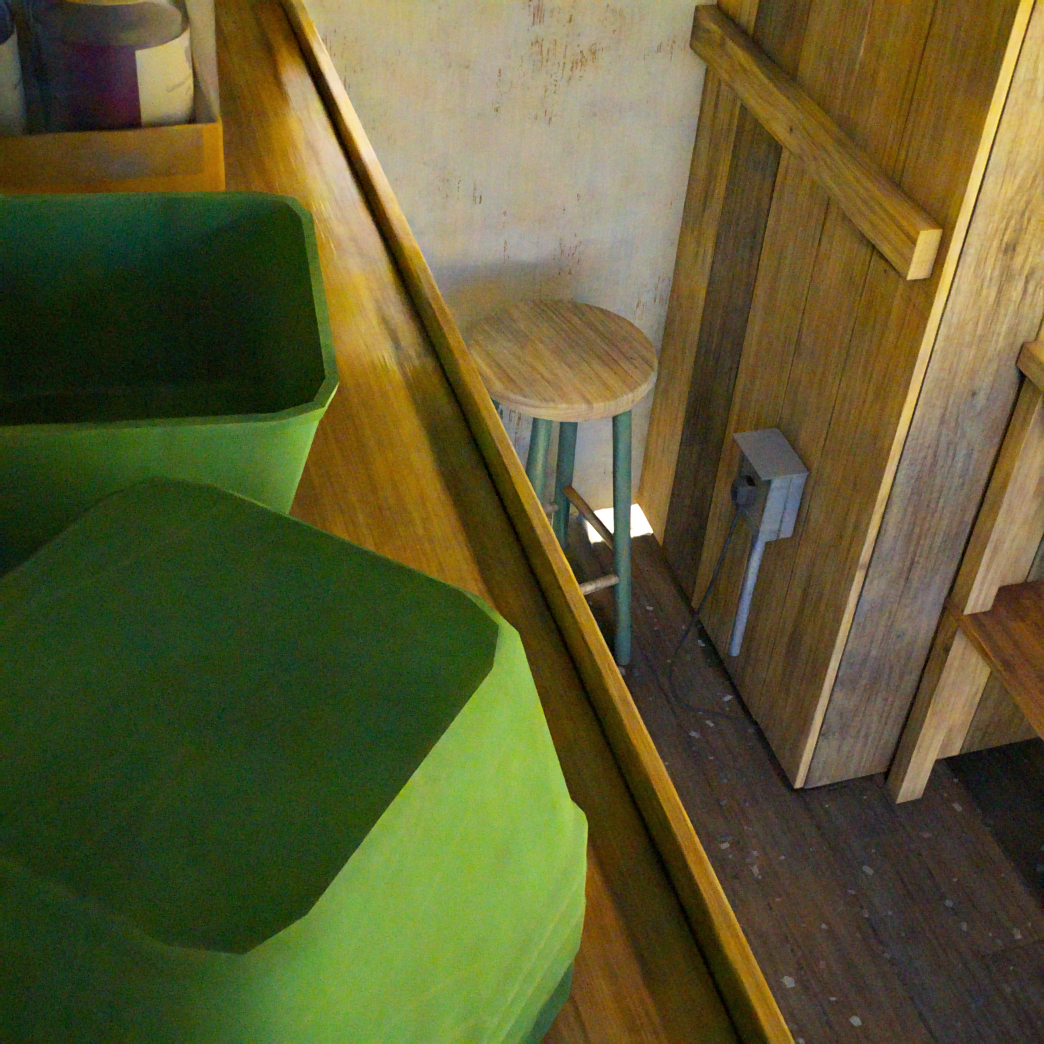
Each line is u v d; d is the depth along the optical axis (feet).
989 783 8.226
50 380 1.789
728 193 7.792
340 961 0.838
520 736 1.015
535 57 7.525
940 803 8.073
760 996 1.201
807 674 7.576
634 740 1.406
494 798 0.992
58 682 0.931
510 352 7.457
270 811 0.869
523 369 7.348
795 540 7.528
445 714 0.943
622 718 1.428
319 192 2.287
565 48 7.550
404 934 0.905
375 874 0.859
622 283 8.585
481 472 1.773
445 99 7.501
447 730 0.933
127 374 1.811
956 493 6.838
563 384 7.280
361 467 1.757
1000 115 5.583
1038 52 5.446
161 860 0.834
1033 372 6.313
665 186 8.272
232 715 0.924
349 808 0.876
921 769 7.914
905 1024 6.970
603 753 1.441
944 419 6.500
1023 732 8.319
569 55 7.582
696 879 1.287
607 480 9.509
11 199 1.689
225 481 1.471
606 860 1.340
